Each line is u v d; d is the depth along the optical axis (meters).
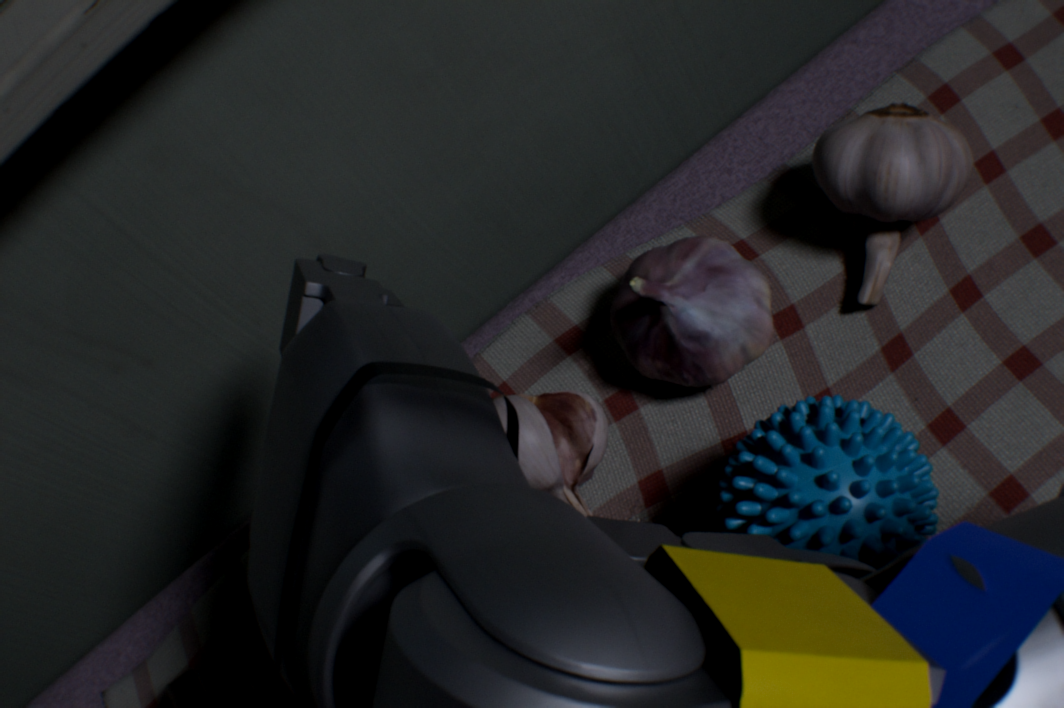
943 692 0.153
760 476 0.330
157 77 0.349
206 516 0.547
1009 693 0.151
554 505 0.188
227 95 0.370
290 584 0.217
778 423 0.335
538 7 0.415
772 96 0.447
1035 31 0.408
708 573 0.173
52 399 0.430
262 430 0.520
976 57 0.414
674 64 0.480
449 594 0.161
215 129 0.378
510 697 0.138
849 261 0.406
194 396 0.476
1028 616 0.153
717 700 0.146
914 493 0.321
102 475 0.481
